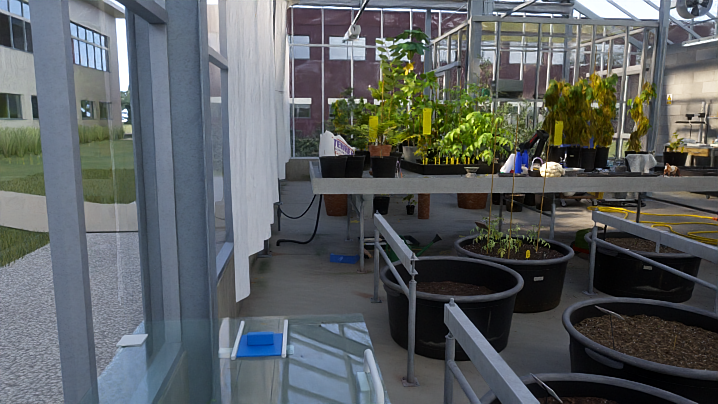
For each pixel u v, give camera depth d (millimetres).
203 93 1642
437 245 5281
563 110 5671
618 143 8277
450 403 1849
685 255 3511
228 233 3263
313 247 5153
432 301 2676
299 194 8770
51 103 940
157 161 1700
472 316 2675
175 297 1778
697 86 9721
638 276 3630
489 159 4785
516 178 4247
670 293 3609
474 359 1514
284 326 900
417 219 6655
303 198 8331
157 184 1711
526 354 2832
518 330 3155
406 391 2434
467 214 7041
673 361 2094
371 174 4729
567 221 6611
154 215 1738
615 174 4517
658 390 1723
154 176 1718
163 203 1723
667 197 8806
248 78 2329
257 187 2445
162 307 1790
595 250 3780
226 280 2795
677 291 3614
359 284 4009
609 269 3769
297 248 5107
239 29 1850
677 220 6746
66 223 976
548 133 5818
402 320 2837
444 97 9112
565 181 4301
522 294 3395
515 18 7783
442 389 2455
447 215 6954
